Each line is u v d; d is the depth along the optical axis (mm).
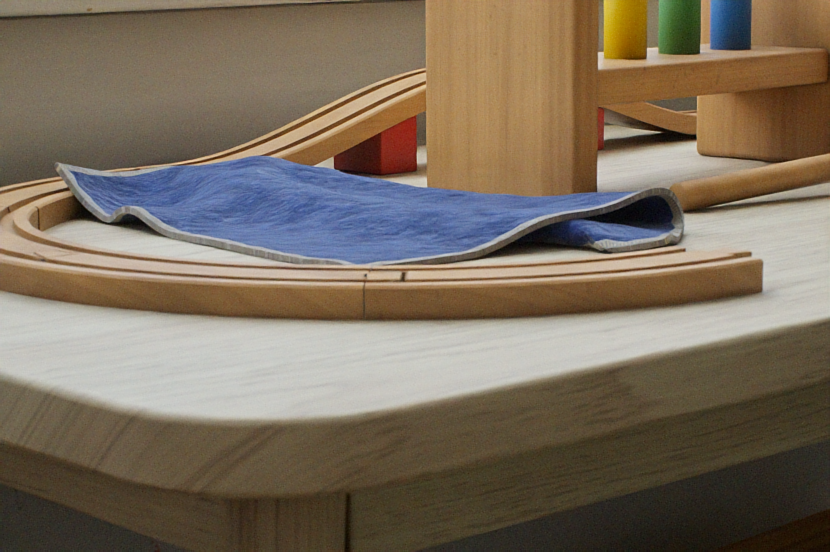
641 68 1058
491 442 652
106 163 1198
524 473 769
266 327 745
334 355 698
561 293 763
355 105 1170
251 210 973
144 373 673
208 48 1235
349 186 1016
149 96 1212
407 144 1171
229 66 1246
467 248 889
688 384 710
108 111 1195
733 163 1202
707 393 717
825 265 863
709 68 1096
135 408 629
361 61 1312
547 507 779
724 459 842
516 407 657
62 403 653
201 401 634
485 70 1050
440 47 1069
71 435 651
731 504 1598
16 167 1160
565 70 1014
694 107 1519
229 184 999
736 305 778
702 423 831
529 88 1031
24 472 814
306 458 616
